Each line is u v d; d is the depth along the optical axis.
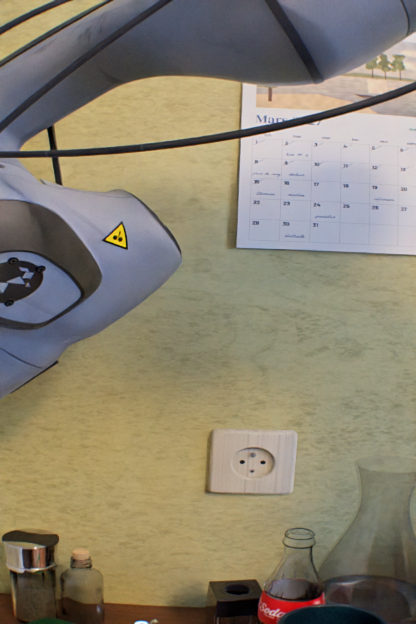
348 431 0.578
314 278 0.574
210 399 0.578
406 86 0.220
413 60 0.564
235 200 0.573
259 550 0.582
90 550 0.584
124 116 0.572
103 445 0.581
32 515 0.583
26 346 0.373
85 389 0.579
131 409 0.579
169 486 0.581
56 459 0.581
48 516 0.583
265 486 0.571
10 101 0.346
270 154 0.567
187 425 0.579
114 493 0.582
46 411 0.580
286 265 0.574
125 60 0.341
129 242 0.354
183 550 0.583
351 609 0.415
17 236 0.285
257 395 0.578
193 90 0.570
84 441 0.581
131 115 0.571
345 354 0.576
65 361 0.579
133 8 0.300
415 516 0.580
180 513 0.582
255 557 0.583
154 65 0.343
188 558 0.583
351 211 0.567
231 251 0.574
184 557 0.583
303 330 0.576
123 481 0.581
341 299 0.575
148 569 0.584
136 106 0.571
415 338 0.575
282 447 0.570
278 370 0.577
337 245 0.568
